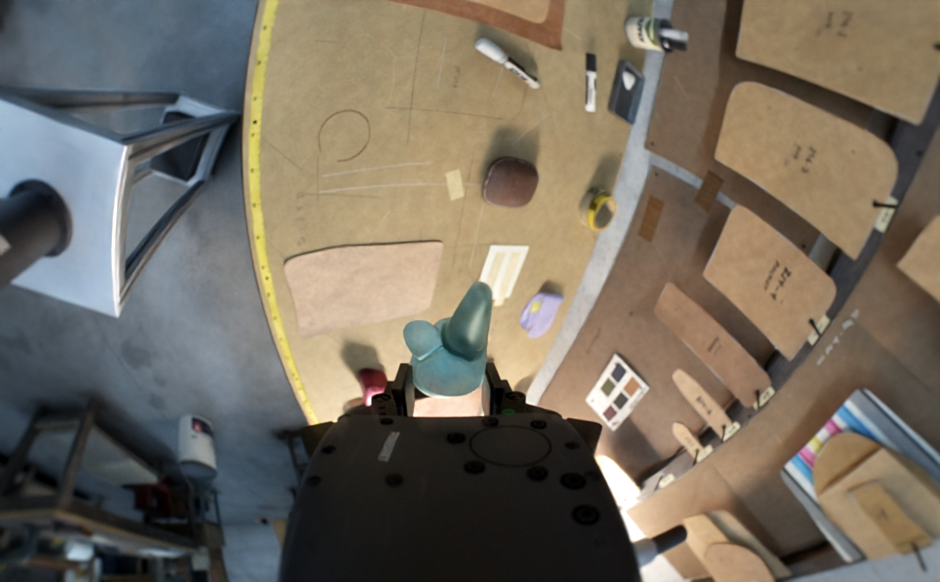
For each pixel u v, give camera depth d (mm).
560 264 732
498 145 455
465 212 507
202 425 1265
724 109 346
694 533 416
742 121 295
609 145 571
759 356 385
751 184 353
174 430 1184
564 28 342
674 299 547
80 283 145
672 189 539
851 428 137
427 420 111
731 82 300
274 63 210
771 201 319
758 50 191
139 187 542
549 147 503
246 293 1162
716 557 321
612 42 390
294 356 490
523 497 64
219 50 475
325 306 468
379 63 284
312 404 586
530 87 406
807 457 209
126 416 844
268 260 369
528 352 919
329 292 457
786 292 295
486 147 447
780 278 305
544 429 102
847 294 175
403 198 435
